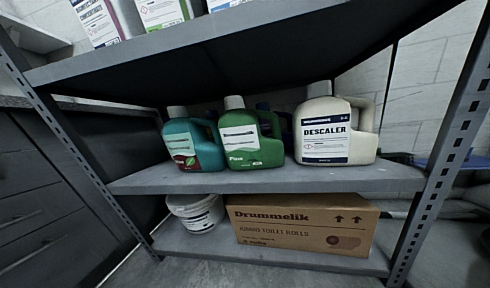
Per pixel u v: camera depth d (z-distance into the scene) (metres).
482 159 0.473
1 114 0.274
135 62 0.250
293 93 0.528
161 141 0.699
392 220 0.526
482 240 0.375
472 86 0.156
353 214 0.298
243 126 0.292
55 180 0.330
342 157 0.283
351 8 0.182
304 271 0.388
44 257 0.298
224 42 0.223
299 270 0.392
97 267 0.419
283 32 0.215
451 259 0.374
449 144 0.184
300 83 0.505
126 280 0.422
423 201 0.224
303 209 0.319
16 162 0.282
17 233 0.271
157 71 0.296
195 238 0.476
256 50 0.259
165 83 0.371
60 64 0.228
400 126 0.517
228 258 0.397
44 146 0.321
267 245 0.405
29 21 0.573
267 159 0.322
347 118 0.256
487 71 0.149
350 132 0.264
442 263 0.367
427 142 0.525
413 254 0.275
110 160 0.454
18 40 0.521
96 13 0.228
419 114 0.491
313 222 0.331
